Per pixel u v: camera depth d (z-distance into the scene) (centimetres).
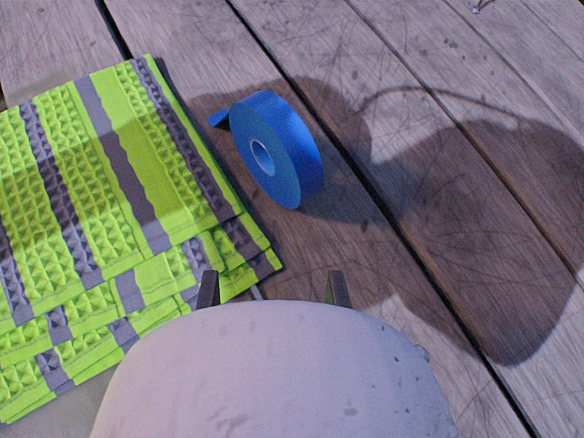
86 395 18.3
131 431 5.5
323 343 6.6
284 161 18.9
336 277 10.5
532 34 34.2
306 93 27.9
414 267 23.2
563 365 21.6
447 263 23.5
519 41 33.4
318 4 31.8
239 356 6.3
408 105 28.3
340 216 24.0
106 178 22.2
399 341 7.5
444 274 23.2
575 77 32.6
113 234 20.9
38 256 19.9
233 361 6.2
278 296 21.6
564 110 30.5
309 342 6.6
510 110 29.6
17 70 25.8
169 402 5.7
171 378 6.1
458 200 25.4
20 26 27.6
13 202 20.9
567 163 28.1
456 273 23.3
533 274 23.9
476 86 30.1
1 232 20.2
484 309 22.5
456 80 30.1
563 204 26.5
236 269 21.6
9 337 18.3
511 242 24.6
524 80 31.8
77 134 23.2
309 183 19.4
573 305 23.3
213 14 30.0
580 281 24.6
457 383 20.7
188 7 30.1
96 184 22.0
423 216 24.6
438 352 21.3
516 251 24.4
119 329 19.4
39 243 20.2
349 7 32.1
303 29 30.3
